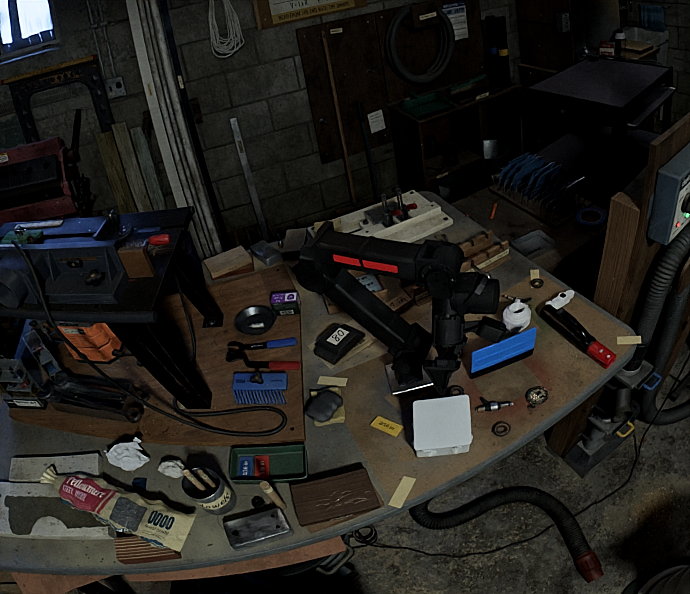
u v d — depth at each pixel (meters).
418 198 1.497
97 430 0.635
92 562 0.309
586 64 2.158
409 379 0.742
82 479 0.474
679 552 0.365
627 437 0.893
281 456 0.609
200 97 2.372
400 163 2.781
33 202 1.702
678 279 0.704
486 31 2.953
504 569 0.593
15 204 1.670
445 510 0.904
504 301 0.936
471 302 0.618
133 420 0.639
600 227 1.229
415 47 2.752
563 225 1.316
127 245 0.839
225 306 1.087
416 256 0.659
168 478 0.545
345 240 0.741
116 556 0.324
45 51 2.047
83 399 0.723
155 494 0.501
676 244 0.719
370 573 0.691
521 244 1.289
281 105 2.536
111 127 2.195
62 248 0.689
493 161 2.715
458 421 0.572
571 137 2.182
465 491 0.965
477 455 0.537
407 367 0.718
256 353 0.898
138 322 0.613
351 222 1.430
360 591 0.621
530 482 0.915
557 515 0.708
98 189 2.236
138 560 0.330
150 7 2.152
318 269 0.743
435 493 0.483
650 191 0.694
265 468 0.577
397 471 0.543
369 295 0.771
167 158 2.241
